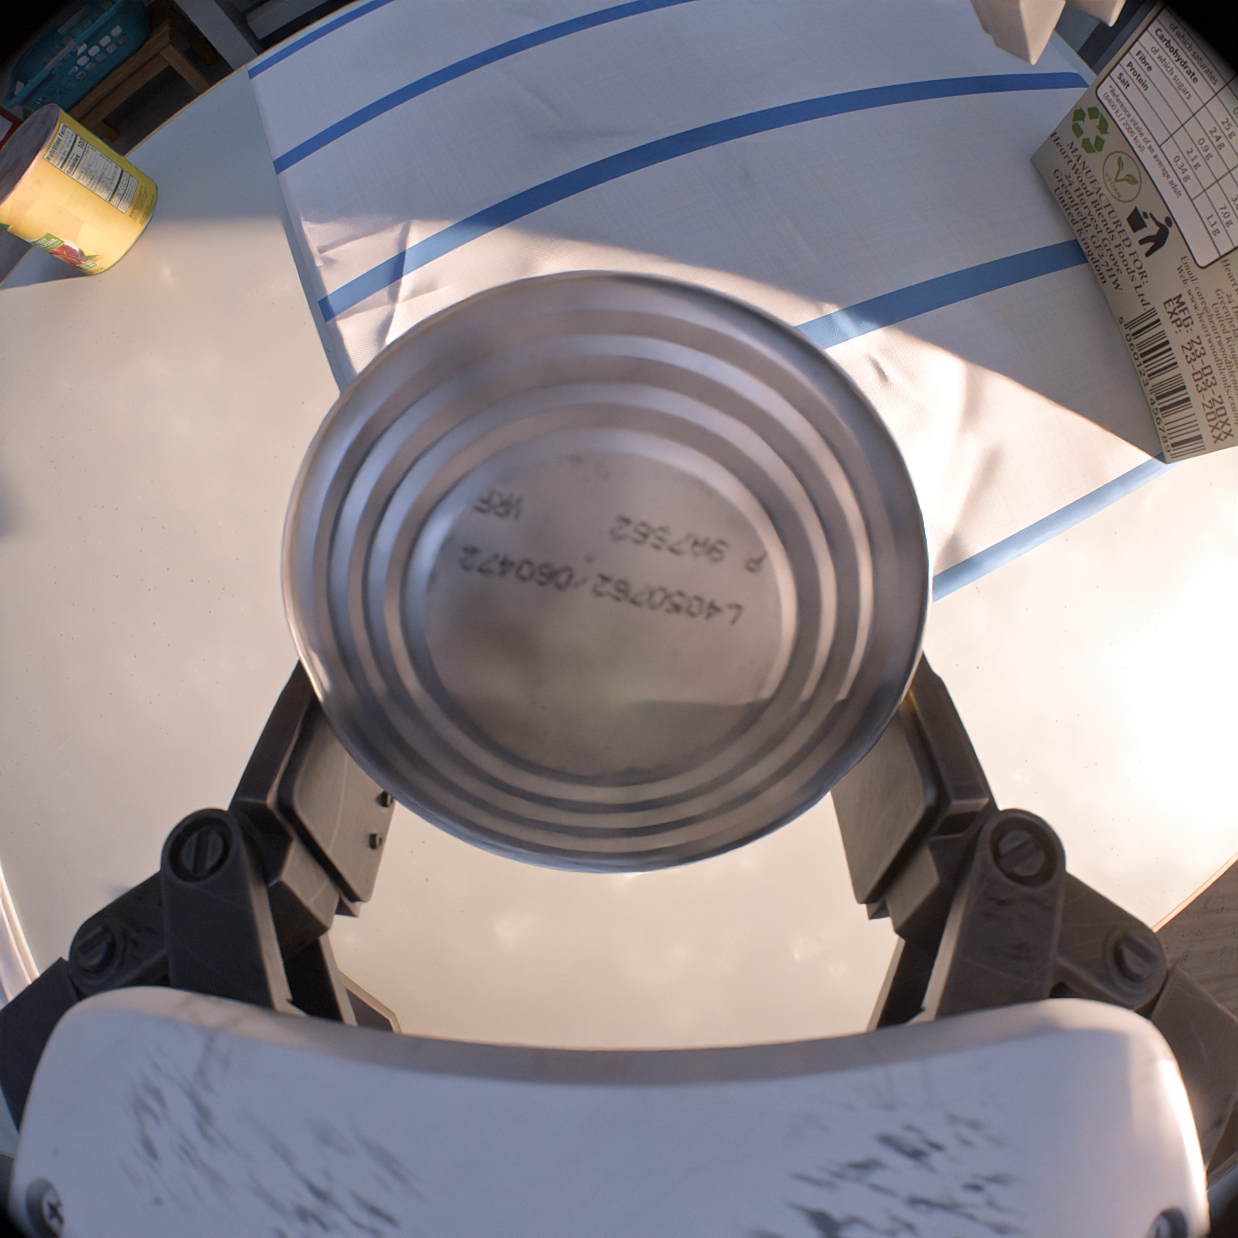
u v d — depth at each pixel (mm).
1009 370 228
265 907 58
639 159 234
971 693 238
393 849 258
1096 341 223
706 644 69
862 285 231
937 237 227
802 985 249
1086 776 236
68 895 278
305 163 244
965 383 231
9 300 264
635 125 233
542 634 68
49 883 280
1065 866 55
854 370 234
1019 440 230
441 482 61
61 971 50
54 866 278
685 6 226
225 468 255
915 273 229
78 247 223
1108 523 229
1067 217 217
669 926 251
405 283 244
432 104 238
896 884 73
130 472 259
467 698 72
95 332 258
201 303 252
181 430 256
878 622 68
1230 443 174
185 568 259
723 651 69
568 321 54
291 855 66
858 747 76
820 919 247
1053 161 203
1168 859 233
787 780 78
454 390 57
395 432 59
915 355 232
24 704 273
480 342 55
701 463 60
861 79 223
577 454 59
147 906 58
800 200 231
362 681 72
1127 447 225
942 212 226
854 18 219
